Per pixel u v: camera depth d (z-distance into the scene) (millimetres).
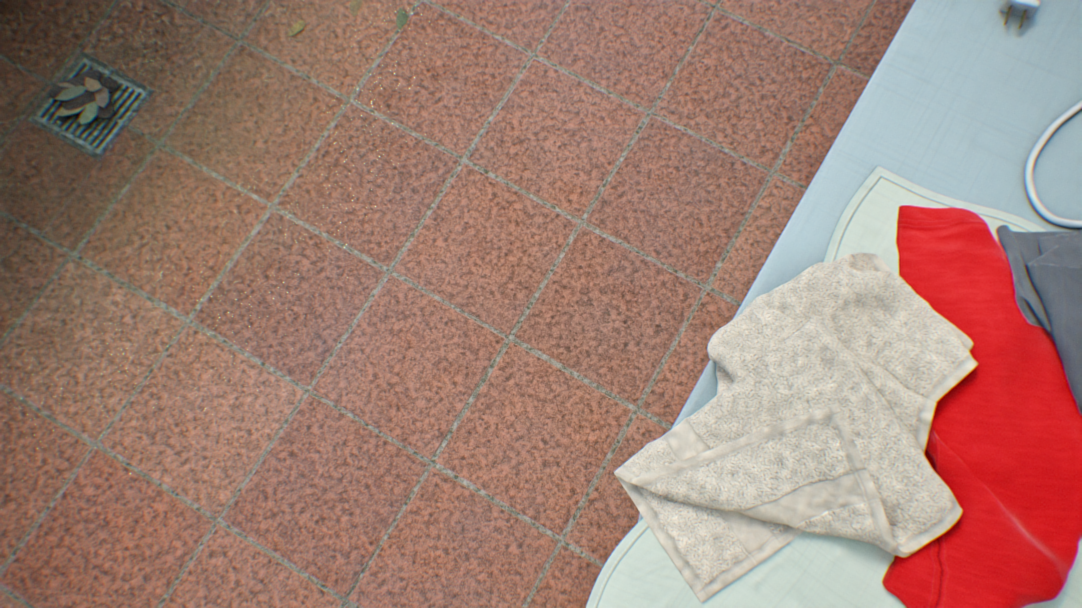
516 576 1624
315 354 1756
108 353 1772
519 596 1615
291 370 1749
